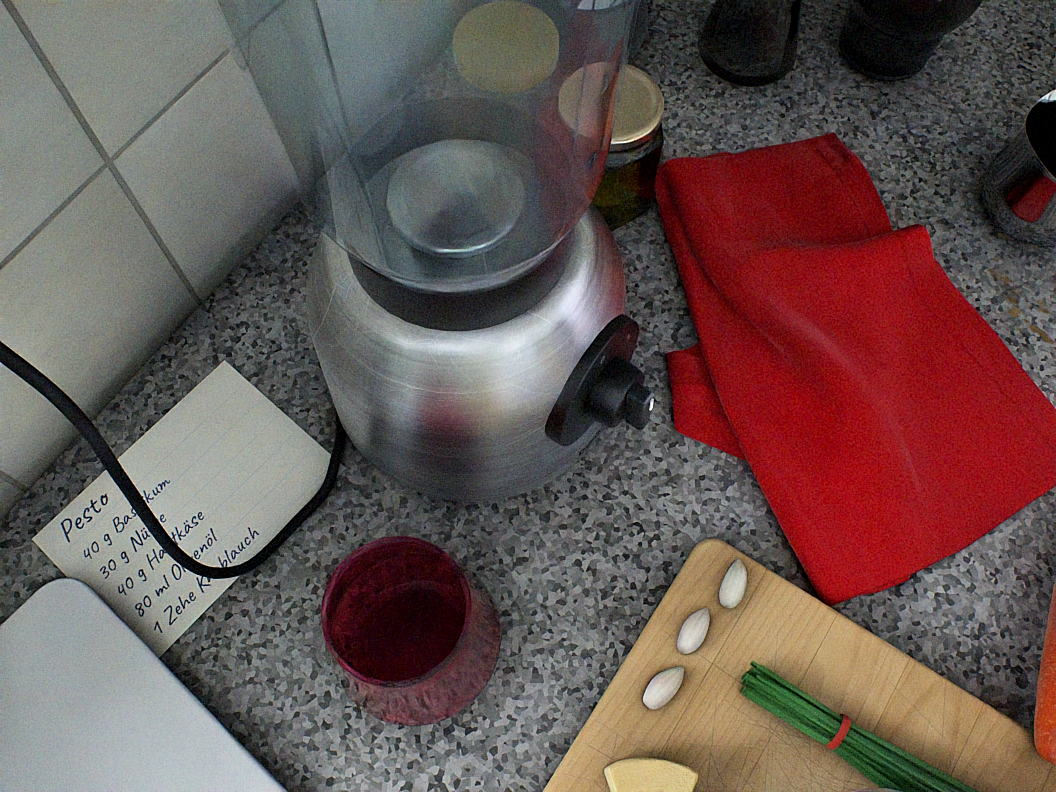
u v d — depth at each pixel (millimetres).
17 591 502
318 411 546
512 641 492
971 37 665
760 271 557
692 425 539
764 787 442
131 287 511
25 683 465
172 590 502
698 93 642
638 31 618
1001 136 628
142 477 528
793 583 505
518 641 492
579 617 498
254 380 554
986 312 573
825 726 440
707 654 468
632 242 593
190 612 497
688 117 634
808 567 497
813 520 507
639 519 519
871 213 589
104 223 467
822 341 543
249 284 581
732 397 536
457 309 381
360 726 475
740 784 443
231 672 486
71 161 426
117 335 523
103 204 459
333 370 439
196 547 512
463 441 437
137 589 502
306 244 593
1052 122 570
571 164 301
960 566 508
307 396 550
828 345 542
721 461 533
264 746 471
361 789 463
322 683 484
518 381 414
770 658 467
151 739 455
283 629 495
